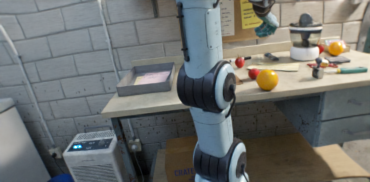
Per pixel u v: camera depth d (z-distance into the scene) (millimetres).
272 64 1117
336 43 1117
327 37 1352
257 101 876
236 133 1618
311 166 1280
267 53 1303
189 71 442
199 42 407
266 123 1587
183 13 397
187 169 1217
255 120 1575
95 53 1346
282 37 1345
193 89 441
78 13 1248
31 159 1435
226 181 536
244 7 1253
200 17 388
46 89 1427
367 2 1274
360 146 1696
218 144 515
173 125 1569
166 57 1350
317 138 955
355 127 931
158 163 1492
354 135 907
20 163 1347
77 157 1215
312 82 865
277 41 1354
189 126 1577
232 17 1273
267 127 1600
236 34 1312
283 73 999
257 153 1467
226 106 465
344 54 1168
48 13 1236
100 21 1273
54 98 1455
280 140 1563
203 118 478
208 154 556
